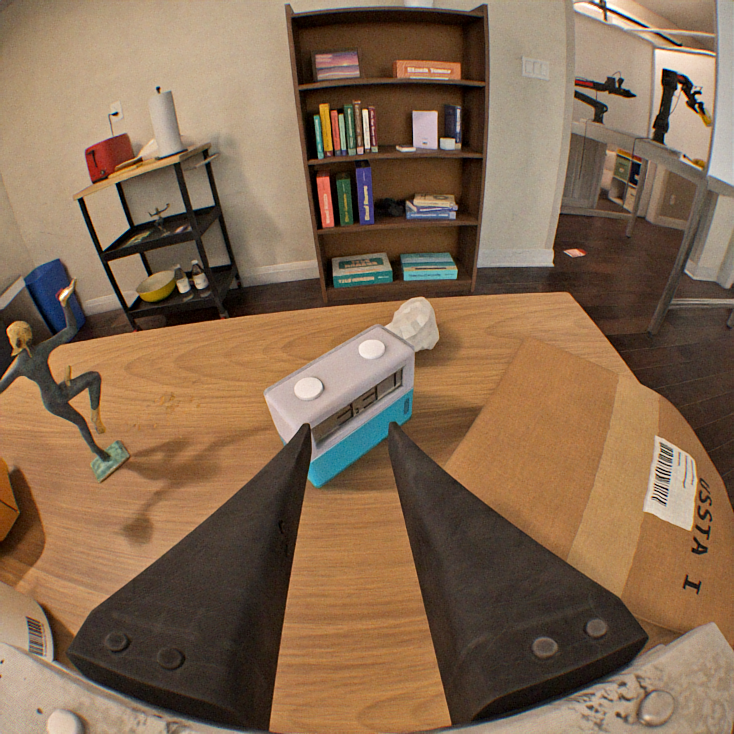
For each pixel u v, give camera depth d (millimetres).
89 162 1085
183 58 1080
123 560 182
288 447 125
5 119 909
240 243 1820
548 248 1935
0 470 197
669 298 1269
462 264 1868
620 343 1421
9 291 1206
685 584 130
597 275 1908
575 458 222
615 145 1363
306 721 115
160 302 1694
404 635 153
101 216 1564
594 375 279
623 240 2373
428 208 1527
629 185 2938
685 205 2603
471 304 377
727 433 946
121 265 1802
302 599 172
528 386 277
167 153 1126
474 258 1656
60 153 1230
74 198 1112
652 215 2771
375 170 1585
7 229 1333
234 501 86
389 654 146
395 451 133
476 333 339
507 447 236
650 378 1238
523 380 283
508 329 341
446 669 50
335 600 171
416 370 306
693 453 207
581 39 1356
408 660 142
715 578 121
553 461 223
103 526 200
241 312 1791
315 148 1487
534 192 1689
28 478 224
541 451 230
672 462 200
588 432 236
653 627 121
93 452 229
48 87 917
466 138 1444
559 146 1491
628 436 226
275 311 1769
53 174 1300
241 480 234
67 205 1459
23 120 982
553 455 226
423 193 1679
